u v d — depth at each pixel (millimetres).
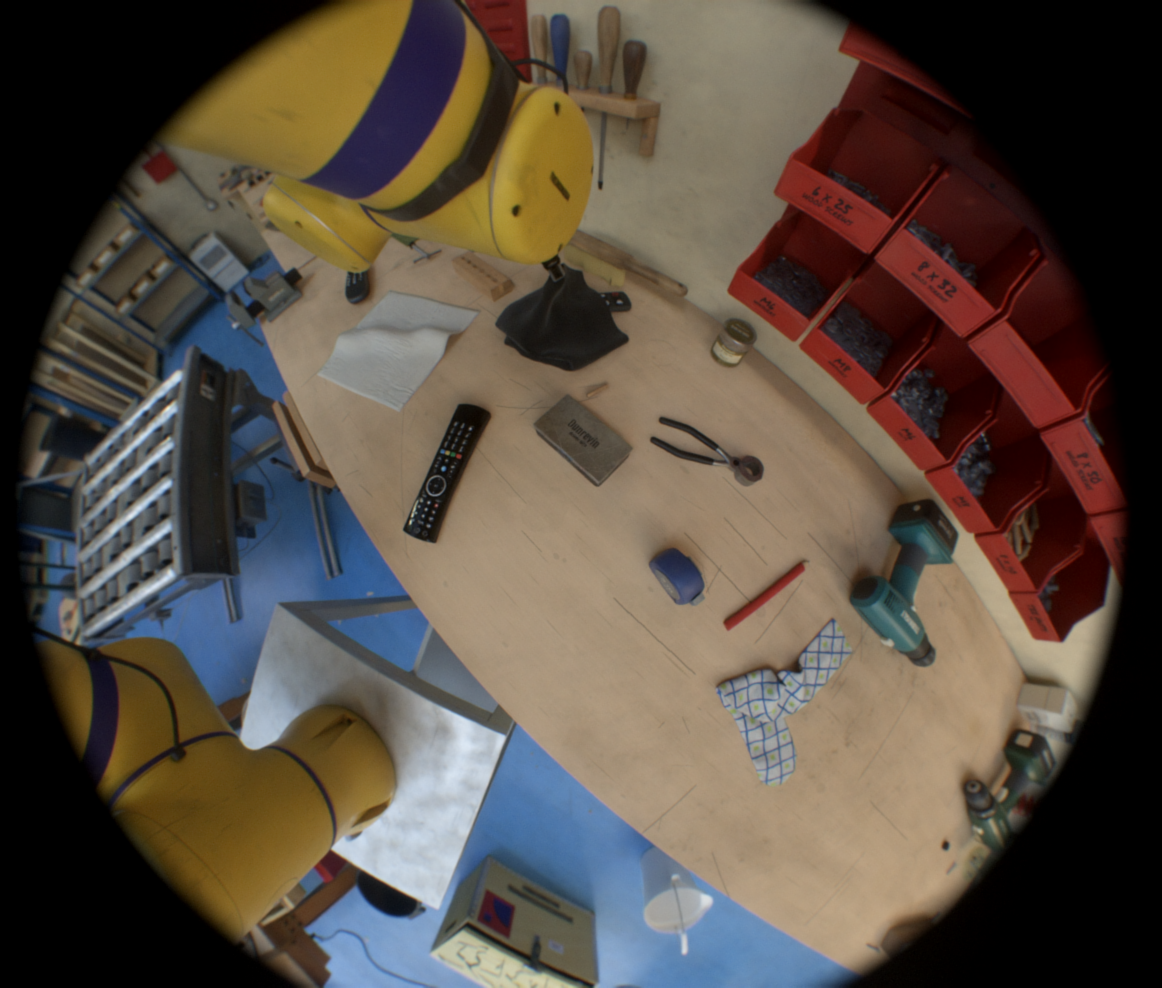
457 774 328
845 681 342
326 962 390
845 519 406
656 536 406
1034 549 187
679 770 323
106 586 540
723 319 502
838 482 422
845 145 170
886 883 230
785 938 714
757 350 494
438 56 50
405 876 277
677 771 323
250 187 928
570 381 471
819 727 326
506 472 432
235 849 116
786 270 300
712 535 405
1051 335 125
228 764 172
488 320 512
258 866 122
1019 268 97
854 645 355
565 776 1043
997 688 305
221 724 205
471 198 111
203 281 1698
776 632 367
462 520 415
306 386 489
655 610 381
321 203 132
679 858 285
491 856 930
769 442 441
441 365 487
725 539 403
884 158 154
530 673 362
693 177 332
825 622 367
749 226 337
